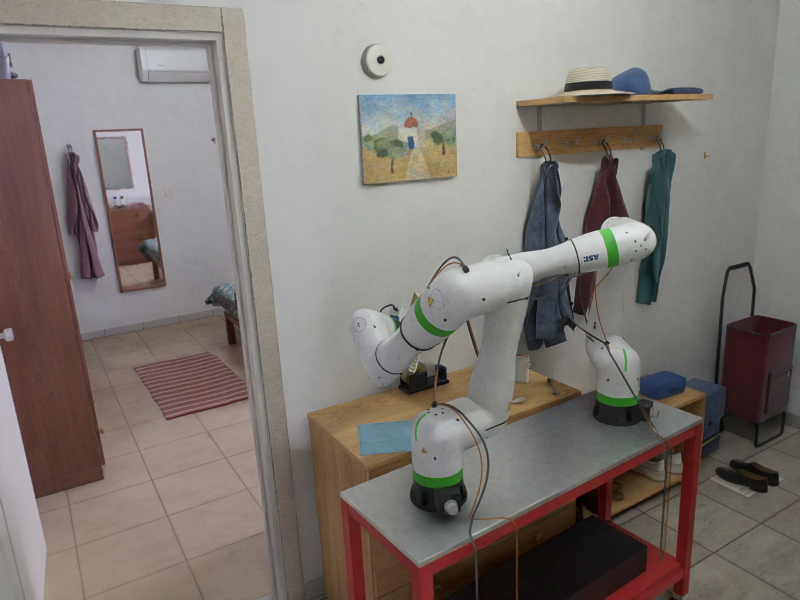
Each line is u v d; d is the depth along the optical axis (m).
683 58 2.948
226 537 2.834
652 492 2.919
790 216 3.401
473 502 1.655
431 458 1.590
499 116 2.450
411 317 1.529
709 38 3.018
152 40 1.794
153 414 4.170
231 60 1.870
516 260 1.559
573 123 2.662
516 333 1.590
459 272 1.429
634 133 2.847
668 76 2.918
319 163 2.095
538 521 2.341
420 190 2.326
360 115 2.122
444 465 1.595
